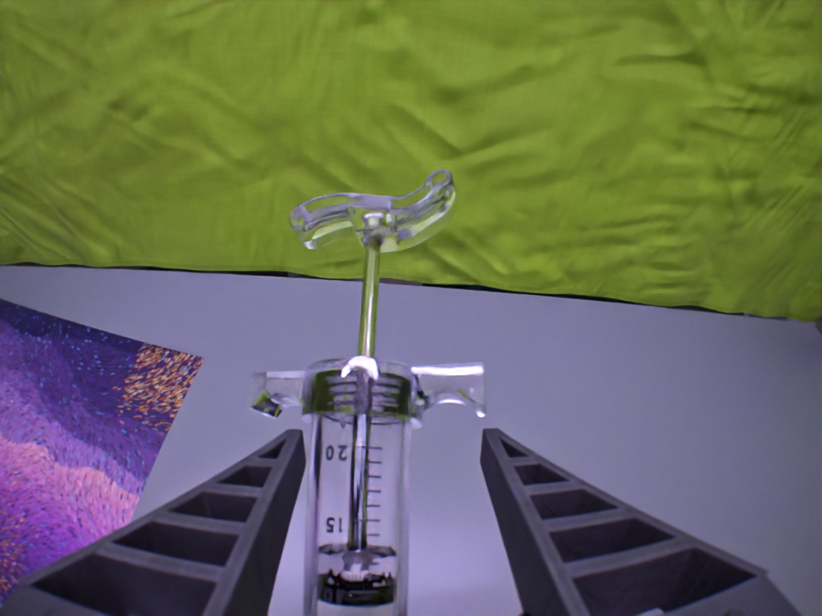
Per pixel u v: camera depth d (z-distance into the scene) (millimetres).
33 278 385
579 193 331
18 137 265
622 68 240
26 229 353
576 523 61
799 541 240
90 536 219
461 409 332
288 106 279
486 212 359
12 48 195
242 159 317
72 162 298
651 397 351
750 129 256
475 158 314
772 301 425
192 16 216
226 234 379
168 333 355
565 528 60
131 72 240
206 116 281
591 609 52
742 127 257
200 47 236
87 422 281
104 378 312
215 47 238
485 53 246
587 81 253
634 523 61
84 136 280
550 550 55
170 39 226
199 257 399
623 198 335
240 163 319
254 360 346
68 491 237
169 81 252
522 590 61
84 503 235
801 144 257
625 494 286
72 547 209
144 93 256
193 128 288
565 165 311
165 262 407
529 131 294
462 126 292
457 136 299
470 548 256
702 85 240
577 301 430
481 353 372
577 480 74
